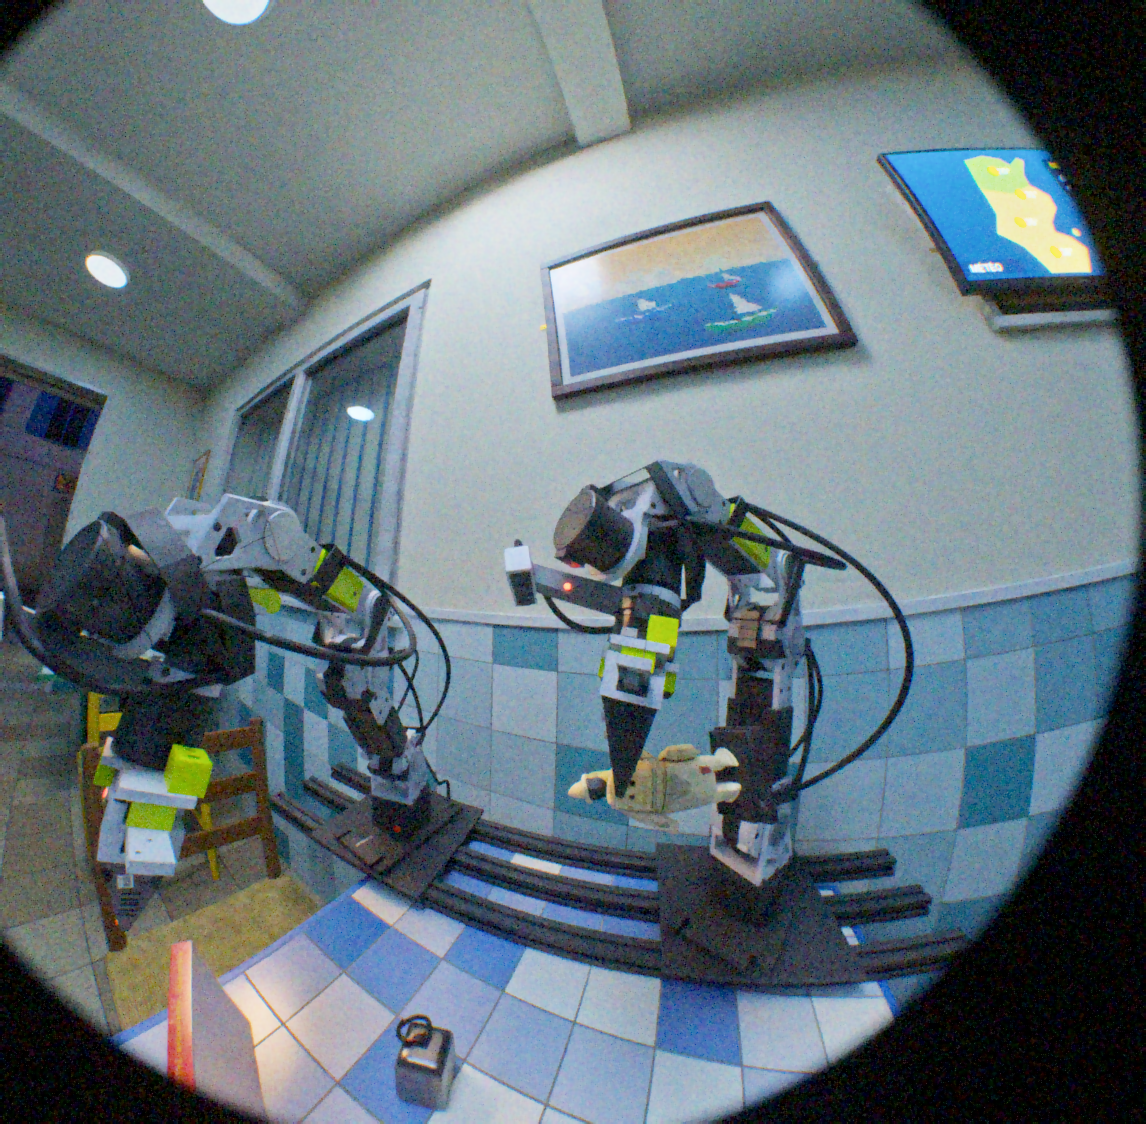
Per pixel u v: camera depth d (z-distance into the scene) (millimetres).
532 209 967
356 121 906
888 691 299
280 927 341
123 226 1048
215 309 1802
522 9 551
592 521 246
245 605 196
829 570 396
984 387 275
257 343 2212
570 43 589
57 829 488
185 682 140
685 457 562
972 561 263
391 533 891
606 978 178
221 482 1899
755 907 185
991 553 245
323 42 600
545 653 603
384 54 676
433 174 1170
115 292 1428
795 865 240
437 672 708
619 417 646
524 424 758
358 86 774
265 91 714
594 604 276
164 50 445
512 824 529
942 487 311
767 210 534
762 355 503
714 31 506
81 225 933
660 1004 137
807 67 497
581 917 267
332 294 1634
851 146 437
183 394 2557
